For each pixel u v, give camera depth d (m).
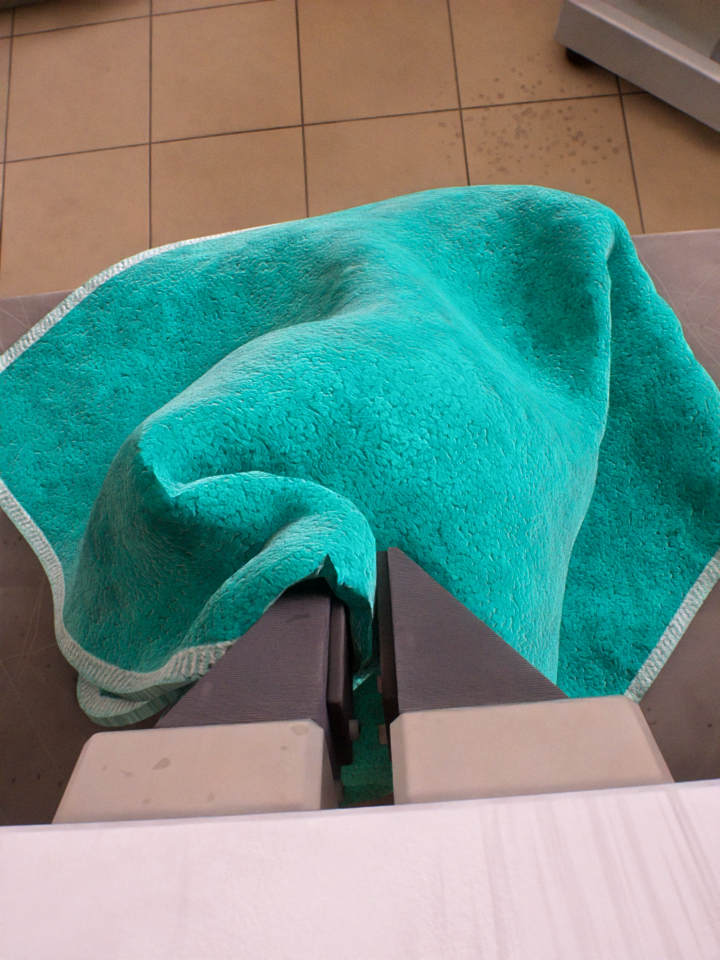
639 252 0.174
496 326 0.165
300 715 0.071
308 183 1.188
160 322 0.177
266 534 0.103
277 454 0.105
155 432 0.100
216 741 0.064
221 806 0.058
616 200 1.142
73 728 0.165
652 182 1.143
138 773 0.062
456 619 0.084
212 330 0.176
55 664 0.168
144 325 0.178
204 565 0.105
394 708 0.079
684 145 1.150
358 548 0.093
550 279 0.163
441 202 0.184
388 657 0.083
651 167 1.147
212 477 0.100
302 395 0.109
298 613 0.089
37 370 0.179
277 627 0.086
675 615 0.157
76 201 1.217
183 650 0.094
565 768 0.058
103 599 0.119
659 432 0.158
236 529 0.101
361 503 0.109
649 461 0.159
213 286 0.178
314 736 0.064
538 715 0.063
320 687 0.074
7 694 0.167
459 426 0.115
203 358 0.175
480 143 1.178
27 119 1.255
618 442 0.161
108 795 0.060
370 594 0.092
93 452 0.174
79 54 1.271
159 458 0.099
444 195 0.187
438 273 0.168
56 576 0.161
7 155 1.245
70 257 1.199
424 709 0.070
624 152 1.156
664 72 1.045
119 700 0.113
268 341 0.123
